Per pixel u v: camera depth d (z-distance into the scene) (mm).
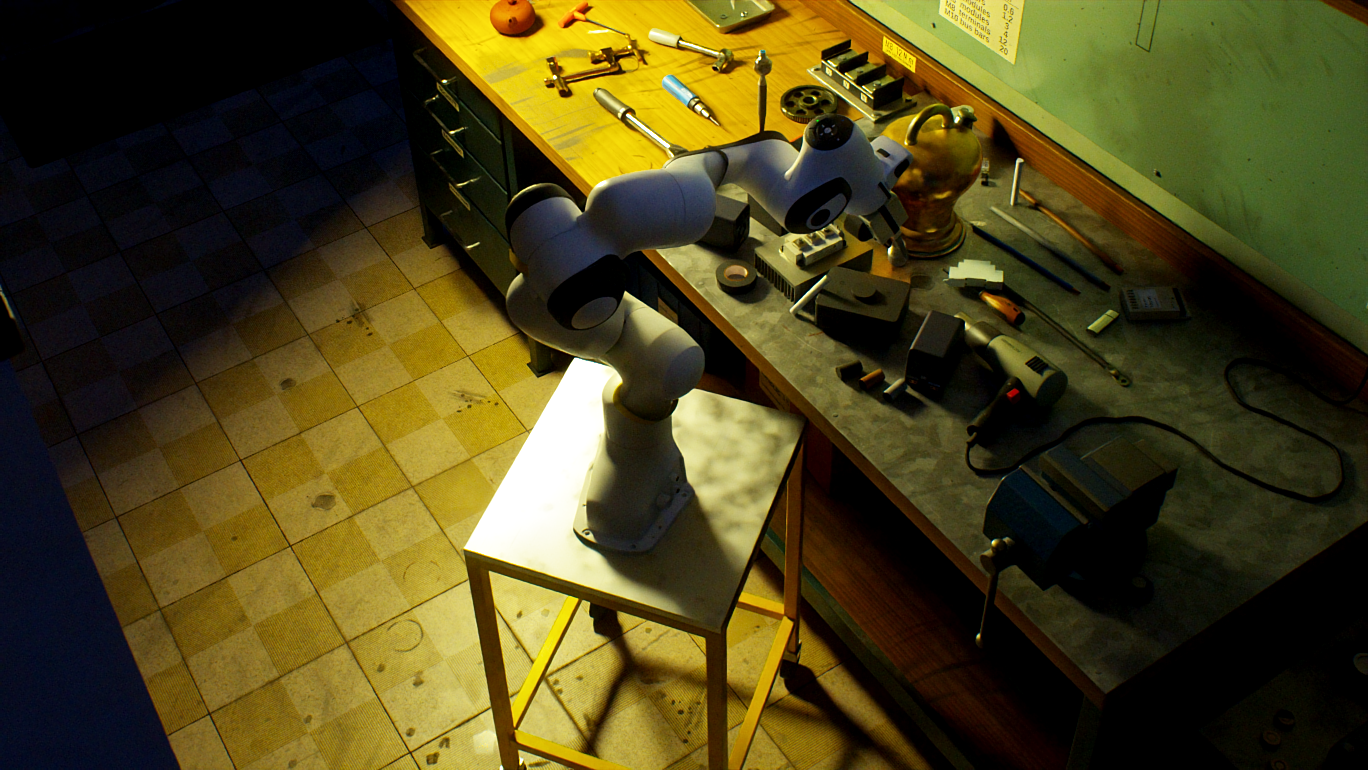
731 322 2681
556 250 2069
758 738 3062
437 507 3558
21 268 4294
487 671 2739
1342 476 2341
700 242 2847
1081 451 2416
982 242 2802
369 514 3553
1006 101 2998
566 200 2133
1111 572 2213
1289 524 2286
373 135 4676
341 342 3994
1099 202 2827
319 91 4871
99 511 3606
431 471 3642
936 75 3111
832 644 3218
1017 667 2880
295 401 3842
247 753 3102
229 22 5204
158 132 4751
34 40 5189
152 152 4674
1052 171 2909
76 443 3776
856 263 2735
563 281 2052
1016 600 2212
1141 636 2155
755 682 3159
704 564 2475
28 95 4937
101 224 4422
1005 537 2181
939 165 2647
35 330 4096
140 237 4368
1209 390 2498
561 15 3465
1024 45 2859
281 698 3194
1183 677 2860
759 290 2739
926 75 3140
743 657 3206
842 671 3167
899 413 2498
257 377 3914
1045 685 2863
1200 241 2683
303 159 4604
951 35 3036
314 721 3149
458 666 3229
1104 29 2662
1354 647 2230
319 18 5191
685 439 2680
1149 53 2591
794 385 2558
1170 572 2234
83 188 4557
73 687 1176
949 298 2696
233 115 4798
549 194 2124
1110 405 2485
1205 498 2332
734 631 3256
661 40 3331
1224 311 2633
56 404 3882
